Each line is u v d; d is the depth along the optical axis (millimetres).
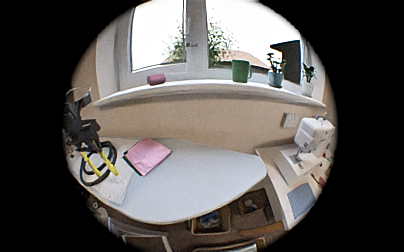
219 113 461
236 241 429
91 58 242
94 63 269
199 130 508
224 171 292
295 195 227
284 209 198
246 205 748
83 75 281
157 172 289
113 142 414
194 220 600
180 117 471
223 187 243
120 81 548
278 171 376
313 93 454
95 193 152
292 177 275
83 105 122
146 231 285
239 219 649
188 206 196
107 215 460
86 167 226
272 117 466
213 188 242
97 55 258
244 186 236
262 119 473
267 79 552
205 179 271
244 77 389
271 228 211
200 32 417
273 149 522
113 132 520
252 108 444
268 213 587
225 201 205
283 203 224
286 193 257
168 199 210
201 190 239
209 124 490
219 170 297
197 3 280
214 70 553
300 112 439
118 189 203
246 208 742
